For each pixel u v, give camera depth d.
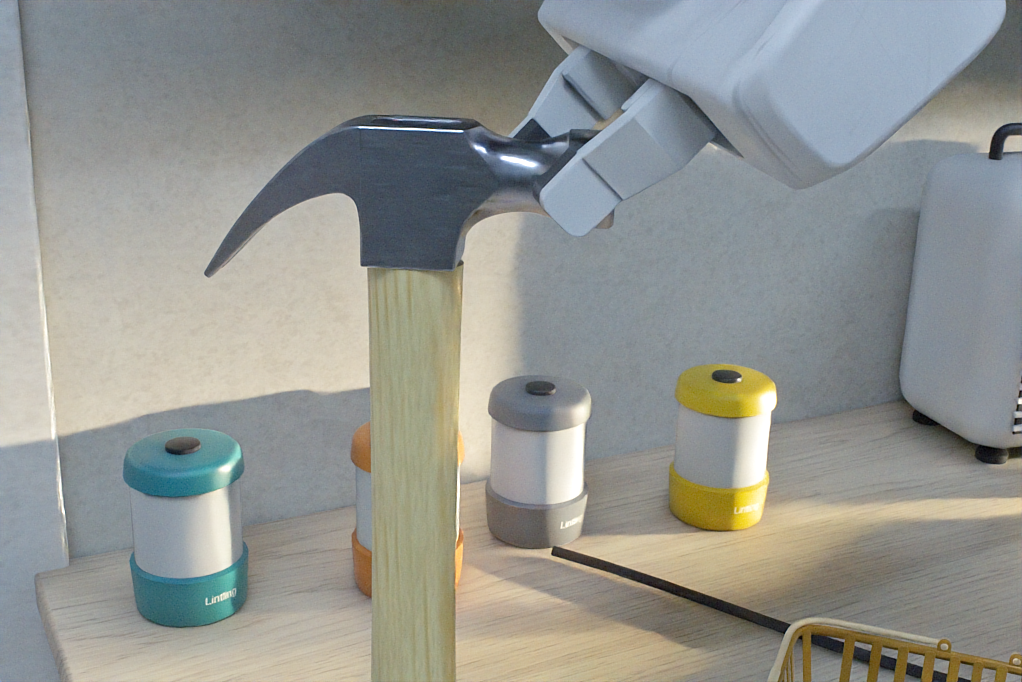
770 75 0.293
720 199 0.958
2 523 0.766
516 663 0.707
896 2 0.297
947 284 0.977
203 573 0.724
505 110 0.855
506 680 0.691
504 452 0.821
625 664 0.708
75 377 0.775
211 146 0.772
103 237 0.758
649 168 0.358
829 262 1.027
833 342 1.055
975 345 0.953
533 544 0.830
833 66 0.296
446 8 0.814
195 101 0.759
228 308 0.807
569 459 0.820
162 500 0.706
